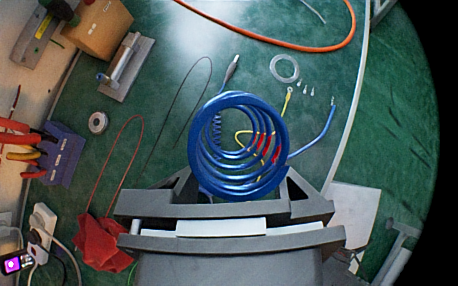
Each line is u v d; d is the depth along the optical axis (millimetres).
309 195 112
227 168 206
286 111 360
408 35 918
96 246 370
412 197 845
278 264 73
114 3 352
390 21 962
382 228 884
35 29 277
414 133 884
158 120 401
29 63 301
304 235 75
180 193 120
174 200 110
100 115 413
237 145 371
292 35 369
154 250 88
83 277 402
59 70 437
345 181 982
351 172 979
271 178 129
